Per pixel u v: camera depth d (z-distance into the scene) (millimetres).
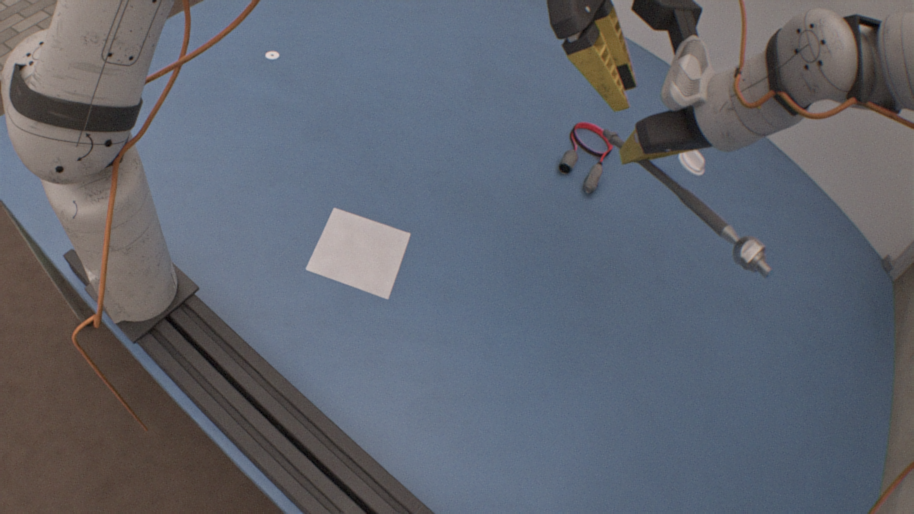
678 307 613
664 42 898
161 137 813
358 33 950
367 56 908
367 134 797
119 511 1178
